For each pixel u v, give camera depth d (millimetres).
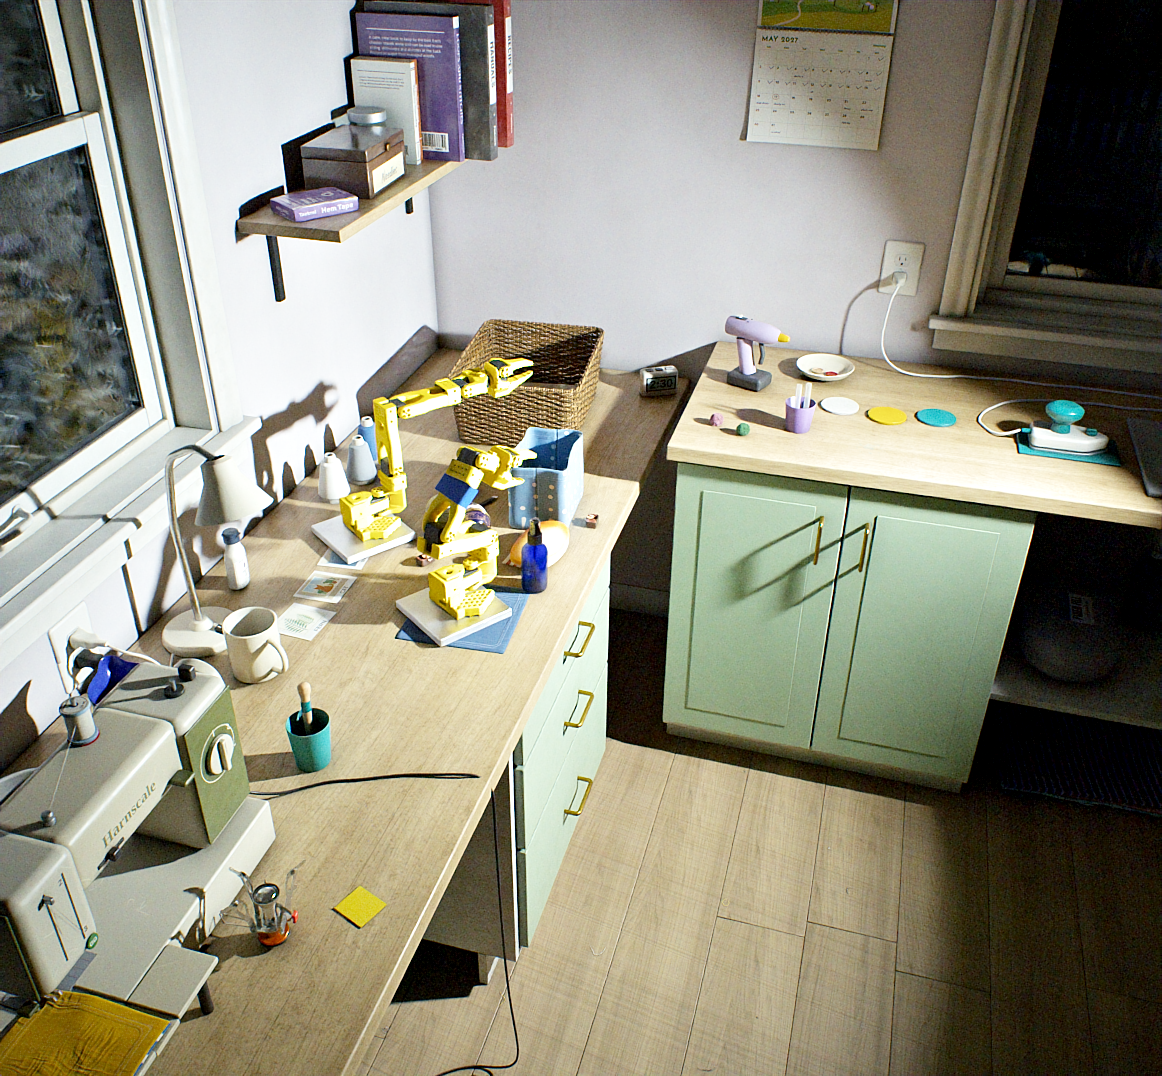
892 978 2201
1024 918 2326
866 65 2323
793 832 2516
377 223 2493
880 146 2401
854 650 2402
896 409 2391
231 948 1359
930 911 2338
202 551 2022
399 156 2181
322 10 2128
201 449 1560
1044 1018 2129
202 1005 1274
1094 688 2464
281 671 1755
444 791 1582
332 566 2059
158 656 1833
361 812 1547
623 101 2497
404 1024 2103
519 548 2035
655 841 2487
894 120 2367
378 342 2591
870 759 2545
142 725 1269
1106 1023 2121
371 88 2246
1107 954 2253
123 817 1207
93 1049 1159
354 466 2295
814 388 2492
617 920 2307
